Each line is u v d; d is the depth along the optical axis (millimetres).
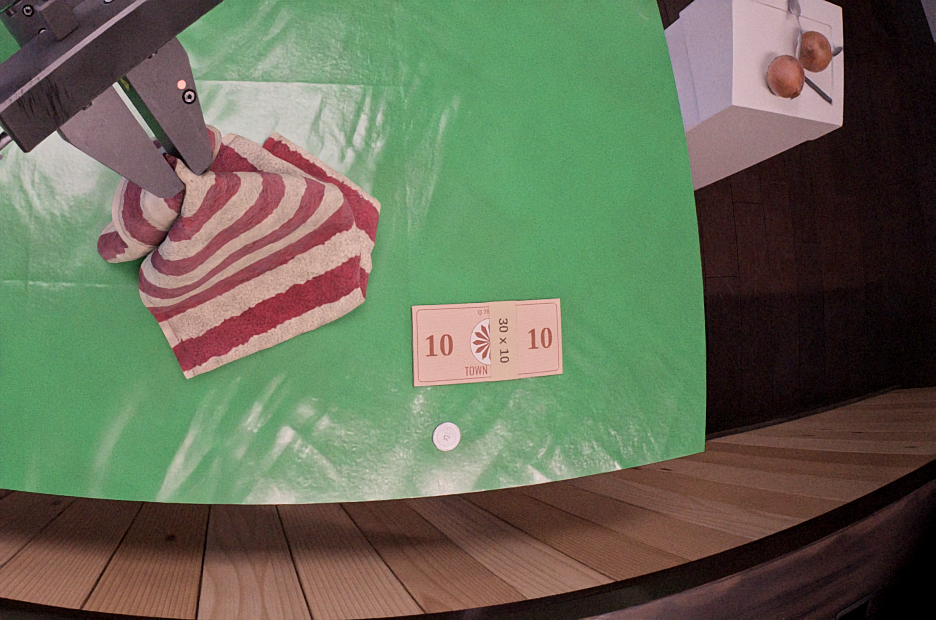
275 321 528
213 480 506
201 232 396
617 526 670
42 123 255
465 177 579
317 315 529
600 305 556
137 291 540
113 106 331
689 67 1010
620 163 591
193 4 277
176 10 273
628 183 587
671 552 534
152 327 534
